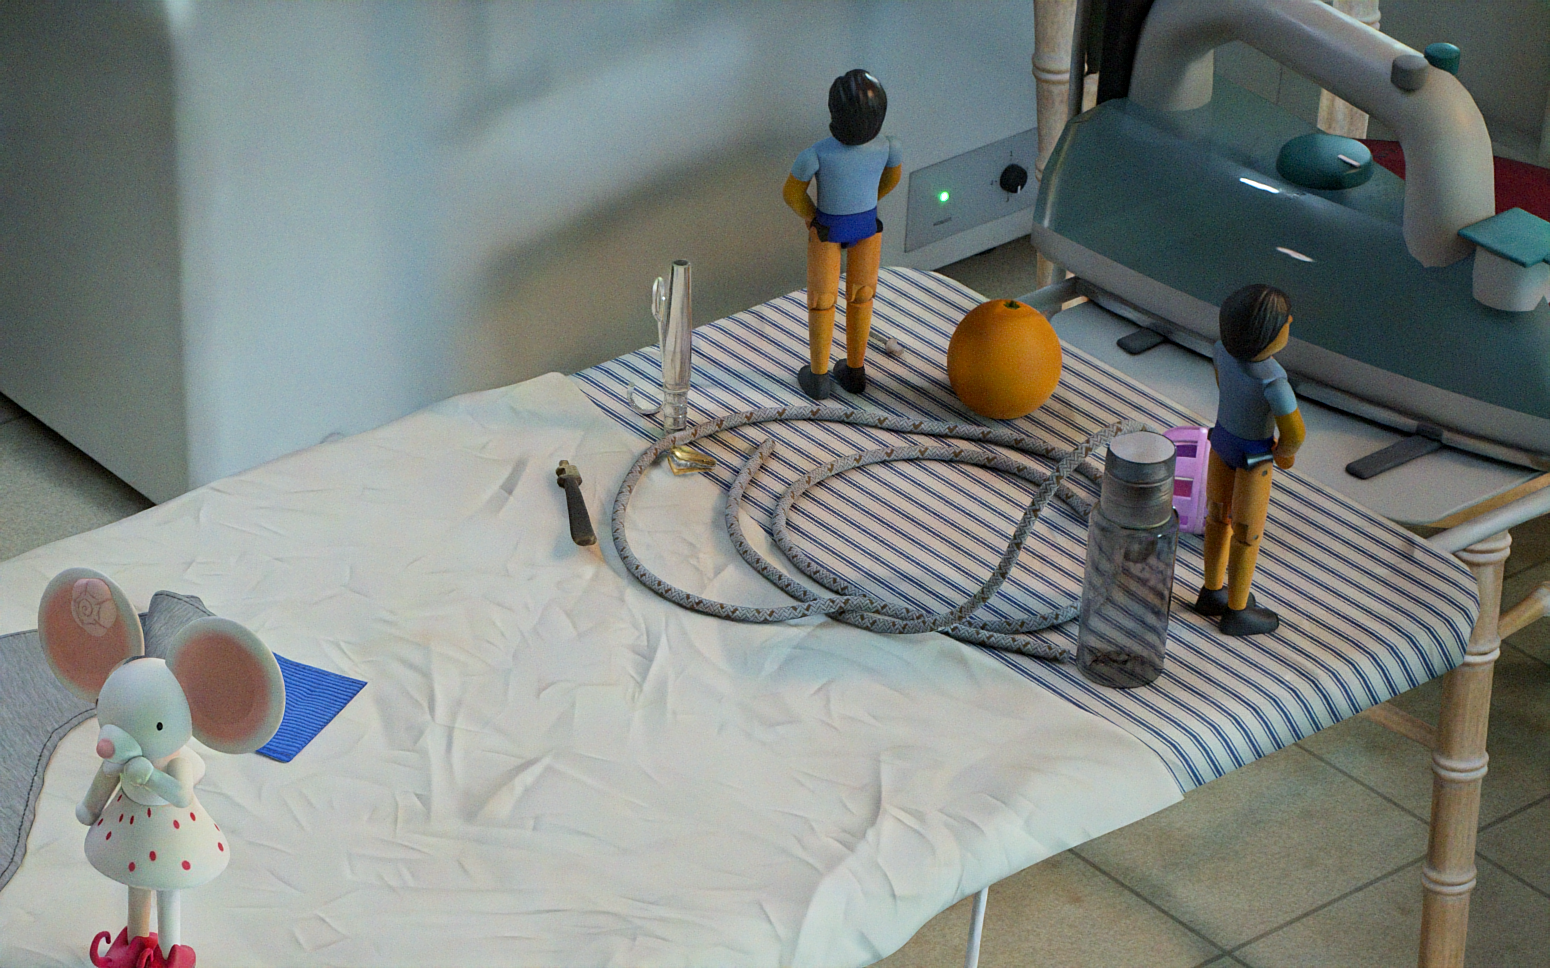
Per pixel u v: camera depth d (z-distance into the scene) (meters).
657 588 1.855
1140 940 3.203
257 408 3.549
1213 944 3.199
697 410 1.983
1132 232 2.050
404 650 1.825
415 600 1.855
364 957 1.657
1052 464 1.944
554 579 1.865
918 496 1.923
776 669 1.812
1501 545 2.831
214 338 3.492
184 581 1.868
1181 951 3.192
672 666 1.815
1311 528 1.900
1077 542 1.892
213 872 1.611
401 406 3.641
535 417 1.976
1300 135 2.042
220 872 1.615
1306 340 2.000
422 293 3.596
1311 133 2.043
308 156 3.458
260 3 3.360
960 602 1.854
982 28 3.837
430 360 3.636
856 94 1.902
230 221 3.442
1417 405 1.977
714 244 3.767
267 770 1.756
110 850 1.610
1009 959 3.186
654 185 3.693
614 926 1.671
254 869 1.703
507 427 1.969
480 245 3.609
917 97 3.829
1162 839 3.303
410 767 1.757
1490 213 1.952
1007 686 1.800
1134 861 3.281
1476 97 3.680
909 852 1.706
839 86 1.908
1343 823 3.318
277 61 3.395
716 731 1.777
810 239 1.949
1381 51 1.954
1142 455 1.751
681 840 1.716
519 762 1.760
